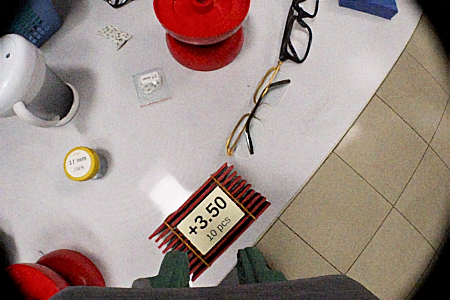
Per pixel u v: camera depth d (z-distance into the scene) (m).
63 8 0.297
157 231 0.162
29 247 0.236
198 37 0.209
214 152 0.258
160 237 0.162
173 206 0.247
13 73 0.159
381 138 1.122
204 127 0.263
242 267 0.090
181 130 0.262
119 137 0.261
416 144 1.117
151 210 0.246
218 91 0.271
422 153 1.108
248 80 0.274
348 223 1.045
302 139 0.261
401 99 1.164
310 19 0.291
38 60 0.181
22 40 0.168
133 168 0.254
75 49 0.283
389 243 1.024
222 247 0.165
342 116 0.266
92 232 0.241
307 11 0.294
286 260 1.015
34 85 0.180
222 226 0.162
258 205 0.166
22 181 0.251
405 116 1.145
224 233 0.161
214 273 0.234
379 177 1.085
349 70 0.277
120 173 0.253
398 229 1.036
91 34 0.287
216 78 0.274
